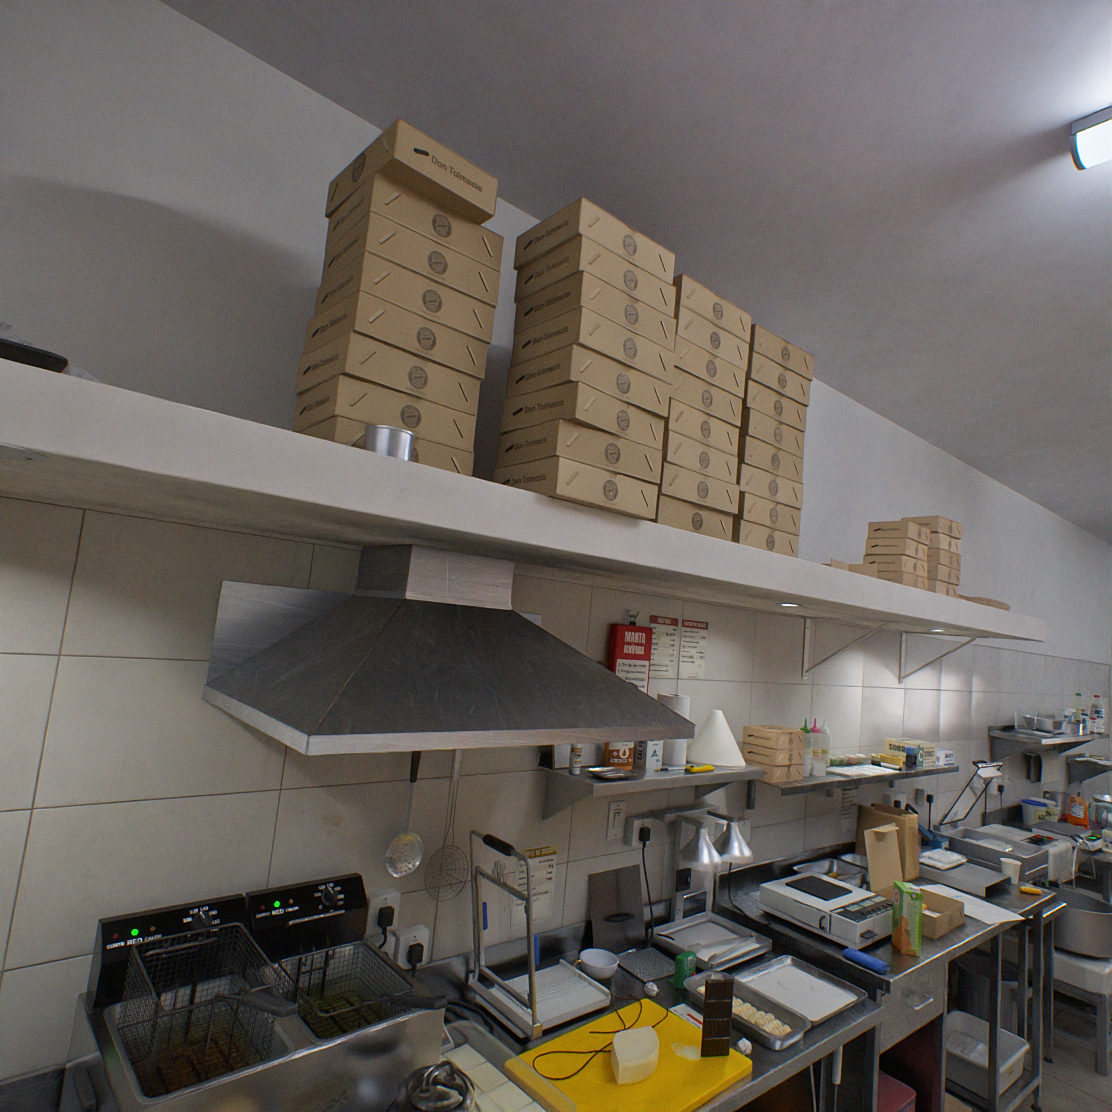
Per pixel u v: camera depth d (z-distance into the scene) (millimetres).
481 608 1626
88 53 1375
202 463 956
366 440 1162
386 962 1452
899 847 3028
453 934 1873
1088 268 2080
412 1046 1321
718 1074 1598
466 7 1395
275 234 1596
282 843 1591
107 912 1375
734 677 2696
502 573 1678
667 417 1604
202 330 1494
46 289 1323
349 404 1215
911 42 1379
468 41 1475
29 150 1311
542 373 1419
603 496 1399
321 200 1667
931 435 3727
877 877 2651
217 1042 1257
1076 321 2394
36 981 1304
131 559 1410
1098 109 1501
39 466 958
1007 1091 2875
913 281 2235
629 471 1442
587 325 1364
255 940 1439
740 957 2178
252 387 1557
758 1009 1929
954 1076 2895
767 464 1896
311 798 1635
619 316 1431
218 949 1391
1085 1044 3408
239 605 1535
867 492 3393
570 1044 1655
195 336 1485
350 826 1694
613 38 1433
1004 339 2570
